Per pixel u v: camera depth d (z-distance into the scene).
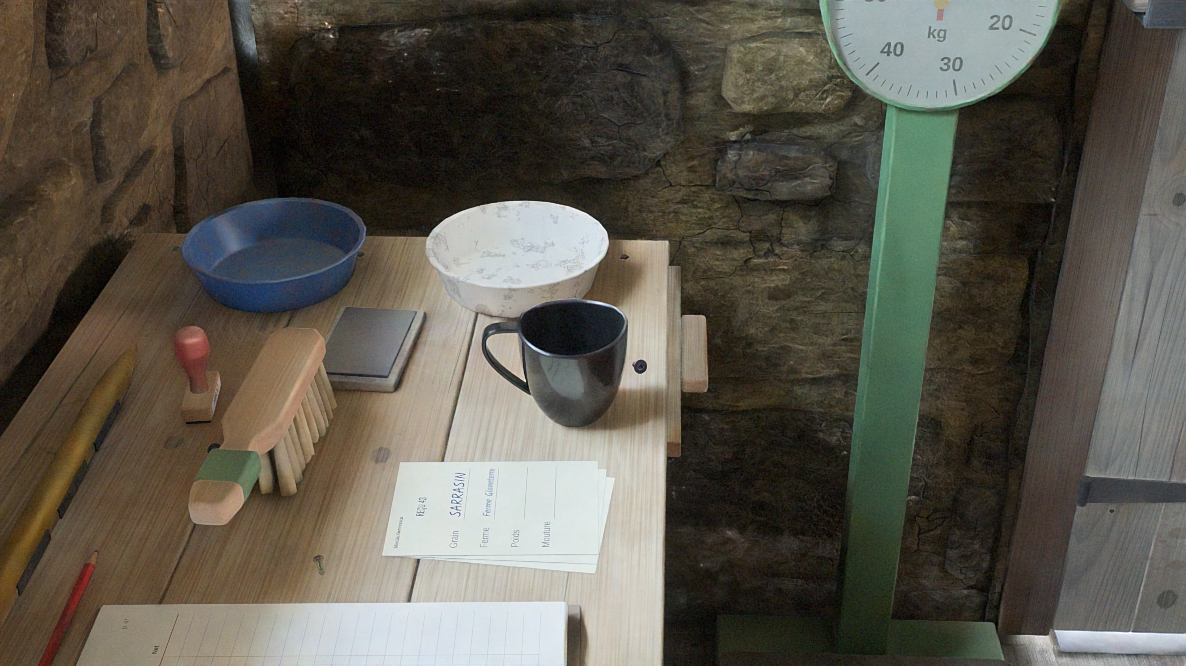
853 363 1.875
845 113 1.706
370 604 0.856
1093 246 1.768
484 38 1.665
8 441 1.032
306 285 1.170
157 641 0.831
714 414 1.936
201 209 1.530
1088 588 2.058
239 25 1.728
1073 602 2.073
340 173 1.766
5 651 0.849
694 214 1.783
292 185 1.778
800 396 1.922
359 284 1.223
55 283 1.207
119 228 1.339
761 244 1.800
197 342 1.027
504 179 1.760
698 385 1.560
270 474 0.966
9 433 1.040
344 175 1.768
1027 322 1.843
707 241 1.802
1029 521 1.999
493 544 0.924
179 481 0.989
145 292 1.216
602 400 1.013
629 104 1.702
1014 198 1.736
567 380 0.991
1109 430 1.911
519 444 1.022
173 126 1.476
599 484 0.978
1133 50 1.633
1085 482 1.944
